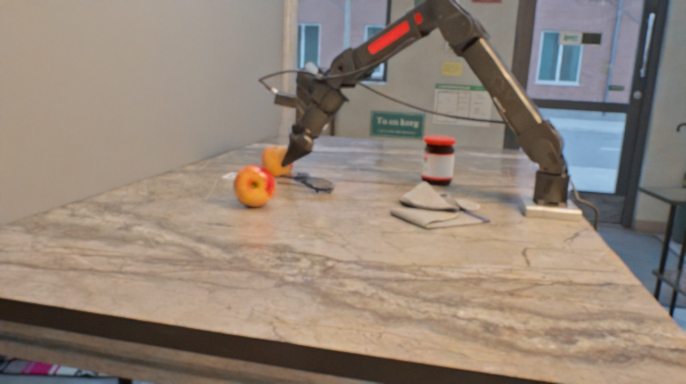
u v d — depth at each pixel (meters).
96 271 0.601
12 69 0.738
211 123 1.369
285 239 0.745
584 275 0.658
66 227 0.753
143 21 1.035
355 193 1.048
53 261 0.624
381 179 1.198
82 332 0.512
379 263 0.668
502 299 0.575
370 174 1.251
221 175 1.162
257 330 0.483
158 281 0.581
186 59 1.213
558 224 0.888
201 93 1.300
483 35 0.936
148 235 0.735
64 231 0.735
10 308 0.526
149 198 0.936
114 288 0.558
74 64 0.859
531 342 0.483
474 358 0.452
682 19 3.483
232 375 0.509
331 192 1.047
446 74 3.891
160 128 1.131
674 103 3.597
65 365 0.539
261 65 1.678
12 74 0.739
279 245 0.719
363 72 1.050
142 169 1.079
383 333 0.488
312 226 0.813
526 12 3.792
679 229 3.556
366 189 1.088
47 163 0.820
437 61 3.890
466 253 0.721
